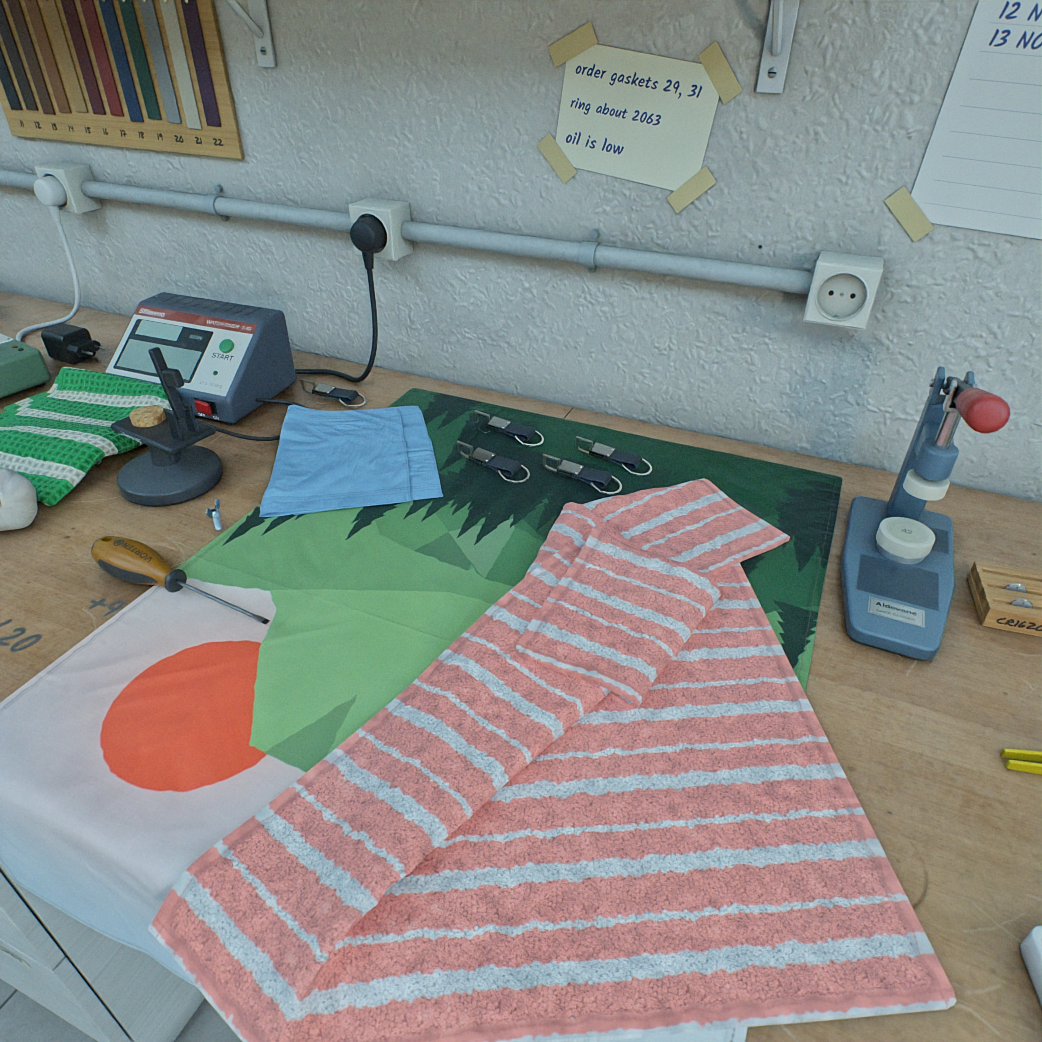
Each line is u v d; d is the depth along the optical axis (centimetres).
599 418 84.8
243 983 36.5
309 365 96.2
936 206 62.8
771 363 75.9
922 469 56.9
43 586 60.1
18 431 73.9
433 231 80.8
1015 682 52.5
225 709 49.8
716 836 42.1
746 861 40.9
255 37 79.0
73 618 57.0
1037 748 47.9
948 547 62.8
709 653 53.9
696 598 55.8
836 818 43.2
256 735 48.0
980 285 64.7
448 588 60.2
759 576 61.7
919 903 39.6
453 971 35.9
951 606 59.1
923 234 64.2
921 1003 35.3
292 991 34.6
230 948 37.6
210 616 57.2
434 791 42.4
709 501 69.2
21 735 47.9
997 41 55.7
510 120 73.4
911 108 60.0
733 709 49.6
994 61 56.3
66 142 98.2
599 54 67.0
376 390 90.3
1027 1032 34.7
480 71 72.0
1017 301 64.2
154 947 48.4
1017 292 63.9
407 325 91.8
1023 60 55.6
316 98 80.5
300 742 47.6
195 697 50.6
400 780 43.2
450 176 79.1
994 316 65.5
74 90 92.0
